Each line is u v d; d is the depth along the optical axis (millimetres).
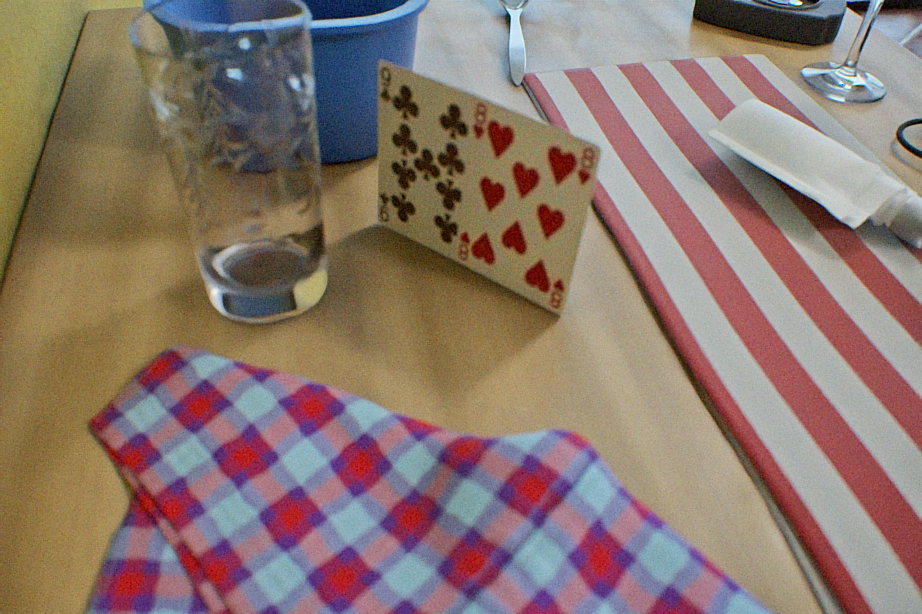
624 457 308
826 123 501
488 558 253
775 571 273
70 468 299
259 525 277
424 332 357
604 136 480
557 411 325
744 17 597
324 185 441
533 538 255
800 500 290
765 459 304
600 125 490
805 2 610
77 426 314
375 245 402
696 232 412
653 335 358
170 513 279
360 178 447
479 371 340
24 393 325
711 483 300
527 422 320
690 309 366
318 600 257
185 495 284
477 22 608
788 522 286
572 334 358
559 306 364
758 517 289
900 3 2965
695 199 434
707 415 324
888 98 533
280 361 342
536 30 599
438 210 384
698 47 584
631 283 385
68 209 420
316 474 293
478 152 350
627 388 335
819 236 412
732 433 313
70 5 573
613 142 475
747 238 409
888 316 367
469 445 282
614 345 353
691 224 417
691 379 339
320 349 348
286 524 278
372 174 450
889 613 258
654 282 380
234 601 257
